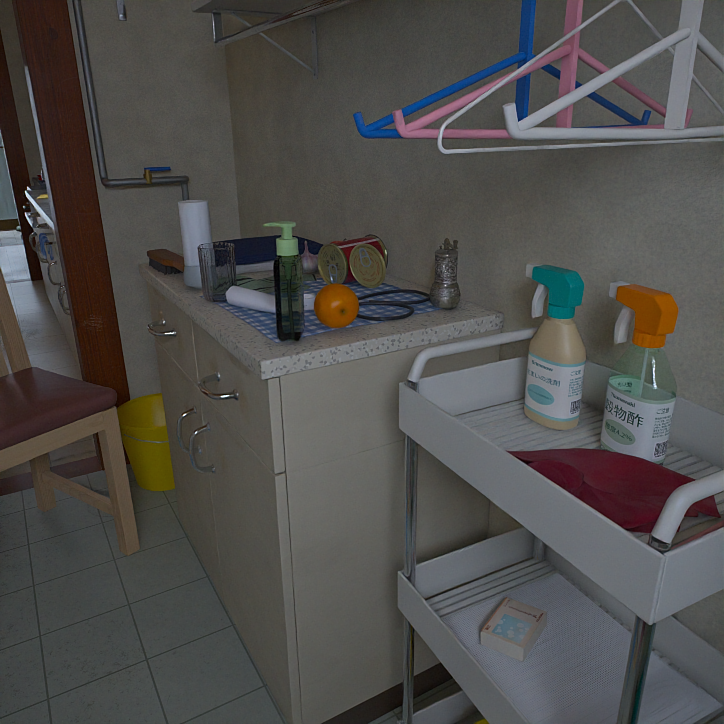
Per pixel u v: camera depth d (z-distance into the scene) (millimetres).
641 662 550
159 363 1578
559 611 965
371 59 1272
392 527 1093
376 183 1344
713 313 750
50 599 1570
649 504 662
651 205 793
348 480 1011
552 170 921
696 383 786
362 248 1242
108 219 1937
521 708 805
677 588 524
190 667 1365
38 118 1760
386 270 1376
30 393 1541
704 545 523
